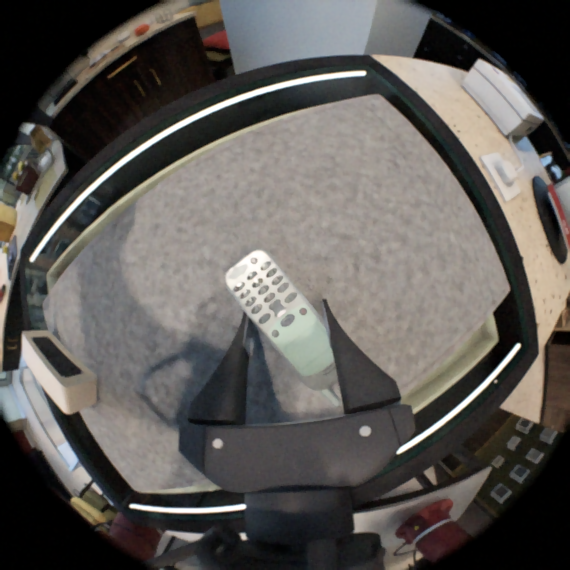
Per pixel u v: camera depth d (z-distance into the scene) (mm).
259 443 102
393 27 261
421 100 249
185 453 99
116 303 221
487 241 223
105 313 220
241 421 132
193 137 322
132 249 226
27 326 223
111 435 206
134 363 215
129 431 207
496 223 230
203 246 225
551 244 219
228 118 318
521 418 607
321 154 233
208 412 125
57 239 300
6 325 604
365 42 314
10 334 665
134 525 218
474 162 238
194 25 439
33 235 239
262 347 216
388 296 219
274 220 227
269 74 254
